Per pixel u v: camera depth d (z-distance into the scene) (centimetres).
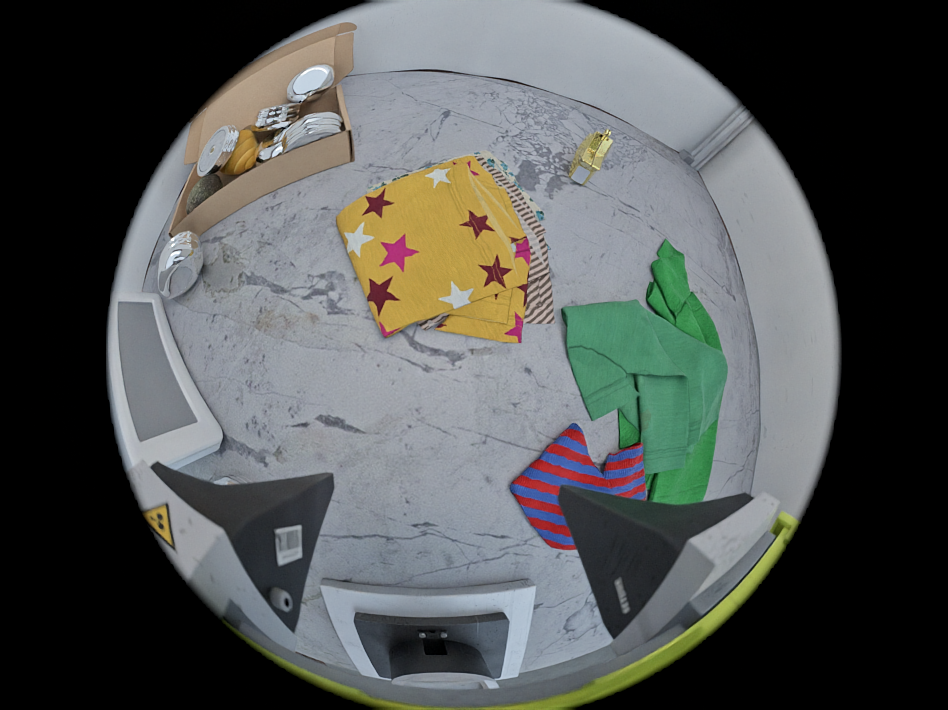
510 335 27.5
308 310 24.5
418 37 25.3
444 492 24.0
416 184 25.6
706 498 29.5
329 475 8.2
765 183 24.0
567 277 30.3
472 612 20.2
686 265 35.9
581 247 31.6
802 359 23.9
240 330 22.6
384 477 23.2
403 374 25.2
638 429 28.4
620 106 39.4
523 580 23.1
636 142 41.4
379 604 18.8
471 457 25.0
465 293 26.1
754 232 34.8
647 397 28.3
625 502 6.7
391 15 15.2
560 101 39.2
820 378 16.0
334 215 26.6
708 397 28.6
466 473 24.6
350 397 23.9
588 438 27.4
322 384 23.6
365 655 16.1
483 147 32.1
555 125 36.5
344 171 27.8
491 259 26.0
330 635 17.3
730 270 39.9
